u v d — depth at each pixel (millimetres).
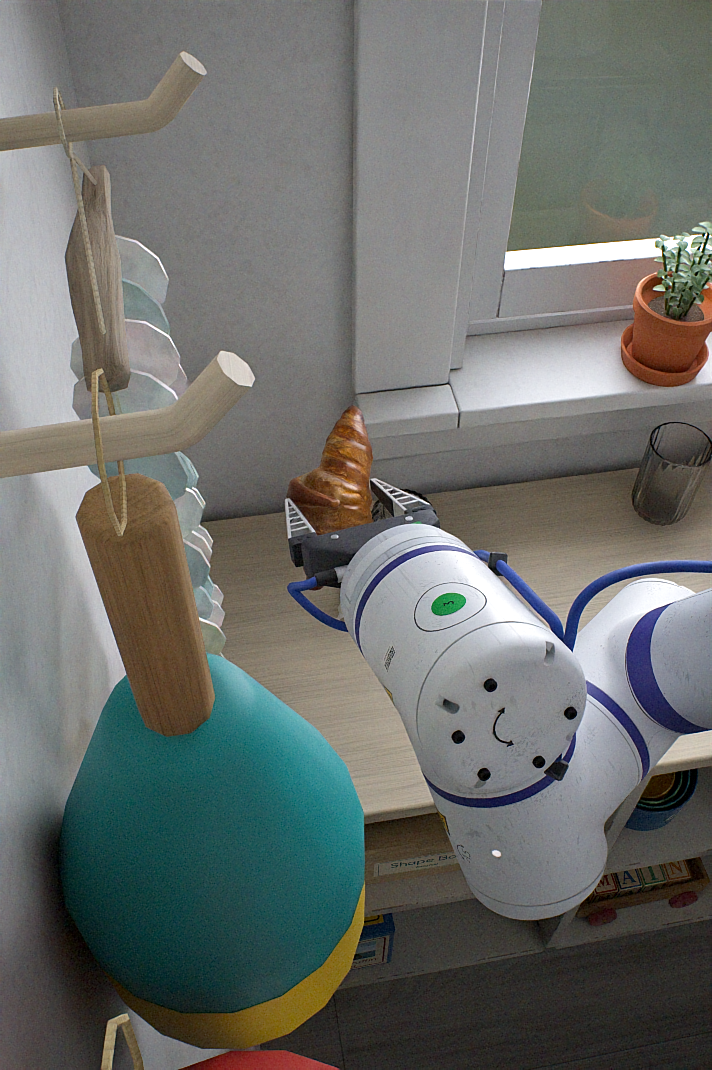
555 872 613
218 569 1027
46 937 318
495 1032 1330
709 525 1072
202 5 677
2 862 280
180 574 229
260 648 966
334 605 1000
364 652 624
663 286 940
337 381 970
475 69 729
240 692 286
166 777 270
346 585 656
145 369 345
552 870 611
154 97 269
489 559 629
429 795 871
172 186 779
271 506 1096
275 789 292
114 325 285
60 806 366
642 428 1104
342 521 814
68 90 669
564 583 1020
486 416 958
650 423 1072
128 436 191
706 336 938
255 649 965
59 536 436
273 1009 345
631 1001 1357
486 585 581
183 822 277
